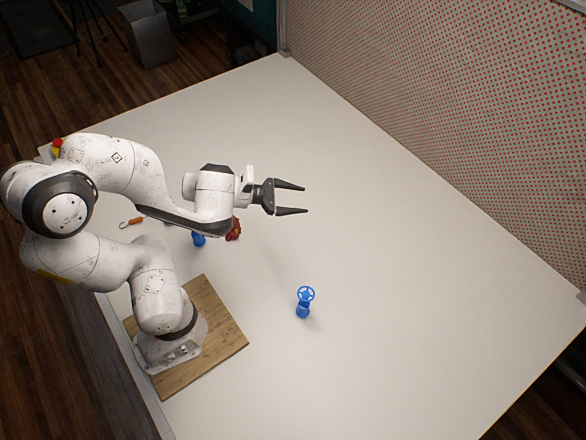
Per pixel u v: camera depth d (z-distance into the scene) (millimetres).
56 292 2063
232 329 1208
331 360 1172
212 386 1126
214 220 943
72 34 3549
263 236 1429
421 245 1411
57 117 2880
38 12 3788
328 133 1750
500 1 1081
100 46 3437
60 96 3025
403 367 1161
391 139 1731
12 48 3422
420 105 1514
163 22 3052
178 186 1564
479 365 1165
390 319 1248
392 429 1064
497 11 1101
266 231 1441
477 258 1381
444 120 1451
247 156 1663
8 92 3054
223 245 1405
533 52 1074
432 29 1306
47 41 3479
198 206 954
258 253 1387
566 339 1212
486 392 1120
